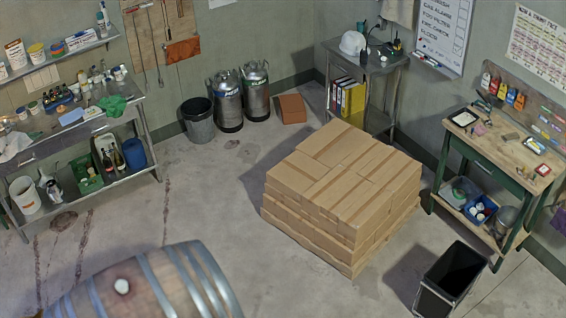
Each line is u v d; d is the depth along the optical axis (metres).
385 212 3.119
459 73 3.191
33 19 2.982
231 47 4.222
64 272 3.218
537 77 2.594
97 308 1.925
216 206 3.720
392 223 3.343
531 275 3.037
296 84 4.954
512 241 2.824
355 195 3.072
